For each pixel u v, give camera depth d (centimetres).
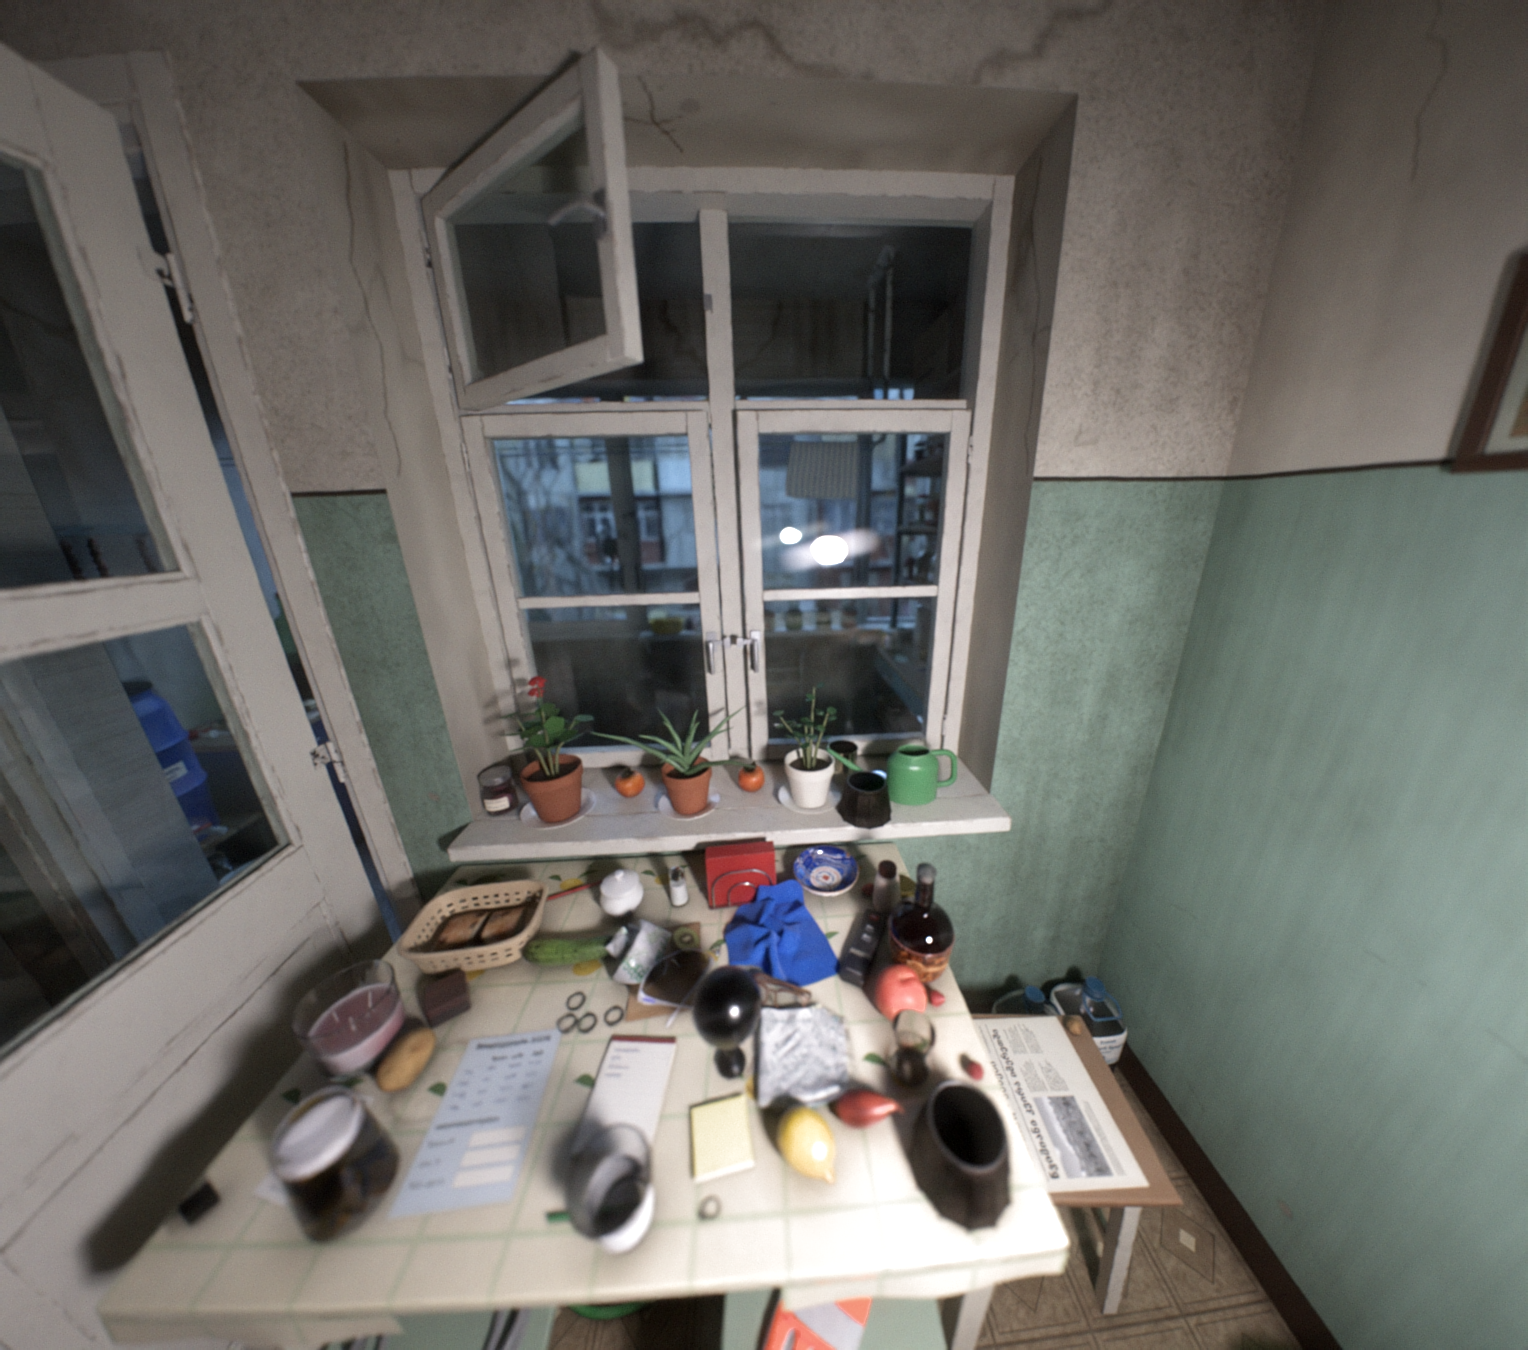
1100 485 93.4
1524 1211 55.4
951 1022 73.7
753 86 72.0
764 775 125.8
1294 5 70.6
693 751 107.0
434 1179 55.7
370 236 81.8
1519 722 56.6
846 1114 59.8
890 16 68.9
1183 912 107.9
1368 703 72.5
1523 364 54.2
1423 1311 64.7
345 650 94.1
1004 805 116.5
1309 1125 81.4
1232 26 71.2
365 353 80.8
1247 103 74.7
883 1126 60.9
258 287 74.4
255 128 67.9
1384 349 68.0
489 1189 54.9
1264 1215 89.1
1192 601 102.5
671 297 212.9
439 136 78.9
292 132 68.4
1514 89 52.5
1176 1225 98.6
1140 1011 121.3
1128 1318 86.5
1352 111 68.9
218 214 70.9
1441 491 63.0
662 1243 50.7
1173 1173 107.1
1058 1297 89.7
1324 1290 78.1
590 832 103.6
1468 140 57.1
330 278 74.8
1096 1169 77.2
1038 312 87.5
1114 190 77.8
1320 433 77.3
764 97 74.0
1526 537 55.4
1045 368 86.4
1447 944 63.7
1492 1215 58.2
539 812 105.4
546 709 101.3
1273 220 80.4
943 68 71.3
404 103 71.9
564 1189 55.1
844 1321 61.1
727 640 118.0
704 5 67.2
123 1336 45.3
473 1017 75.5
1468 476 60.2
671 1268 48.8
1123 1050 127.5
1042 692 107.2
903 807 110.5
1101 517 95.5
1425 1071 65.8
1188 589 101.6
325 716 98.3
